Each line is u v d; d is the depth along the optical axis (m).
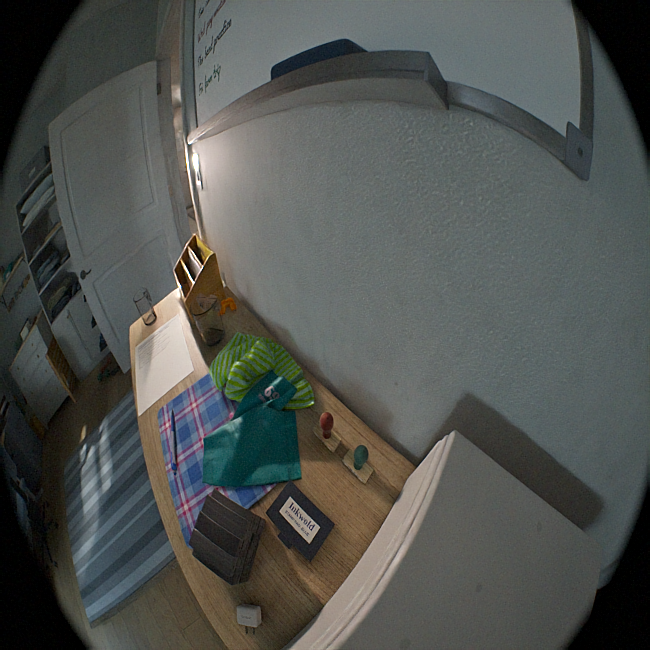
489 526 0.116
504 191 0.123
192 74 0.386
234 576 0.171
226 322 0.607
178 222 1.472
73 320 0.940
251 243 0.495
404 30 0.104
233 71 0.264
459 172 0.149
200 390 0.444
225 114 0.224
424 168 0.173
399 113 0.163
